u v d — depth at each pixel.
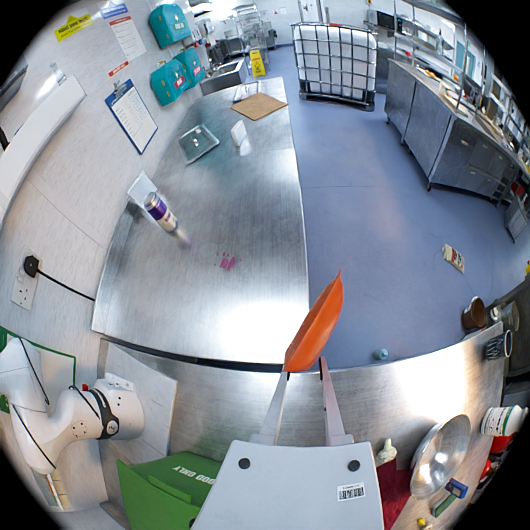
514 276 0.606
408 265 1.192
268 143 0.679
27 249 0.242
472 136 0.589
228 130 0.791
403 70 0.966
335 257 1.371
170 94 0.789
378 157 1.641
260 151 0.669
